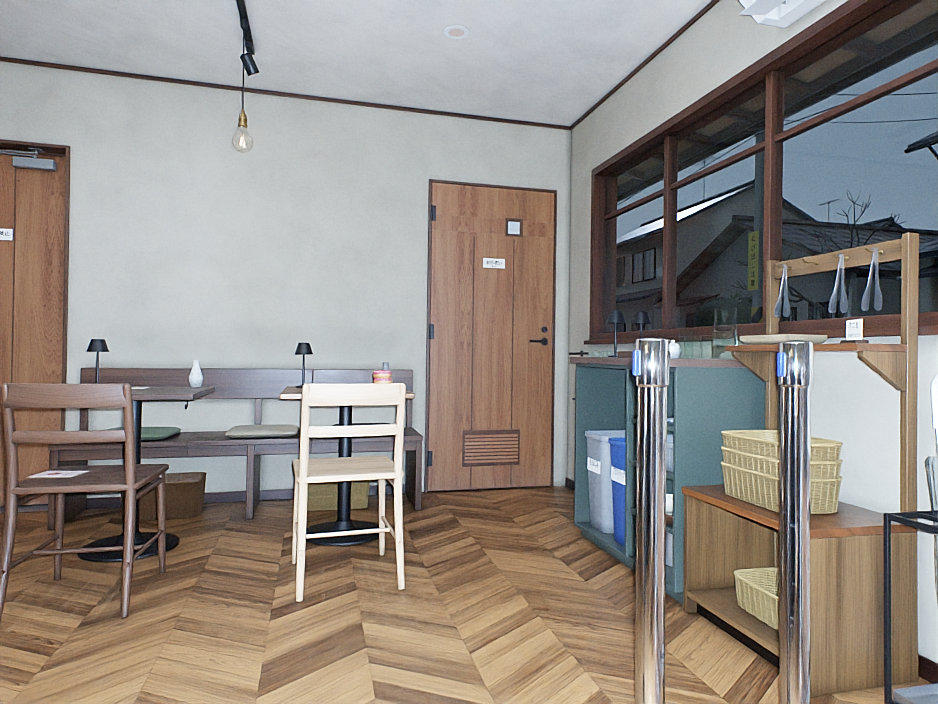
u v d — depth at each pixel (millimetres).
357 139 3896
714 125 4286
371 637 1954
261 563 2620
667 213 3166
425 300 4002
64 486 2092
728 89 2635
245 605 2189
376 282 3921
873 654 1710
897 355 1742
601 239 3896
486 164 4115
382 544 2741
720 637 1993
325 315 3838
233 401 3697
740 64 2573
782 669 1418
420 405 3989
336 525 3021
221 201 3688
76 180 3494
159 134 3604
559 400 4239
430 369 3997
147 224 3584
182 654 1836
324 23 2981
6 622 2047
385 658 1822
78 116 3499
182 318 3628
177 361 3620
